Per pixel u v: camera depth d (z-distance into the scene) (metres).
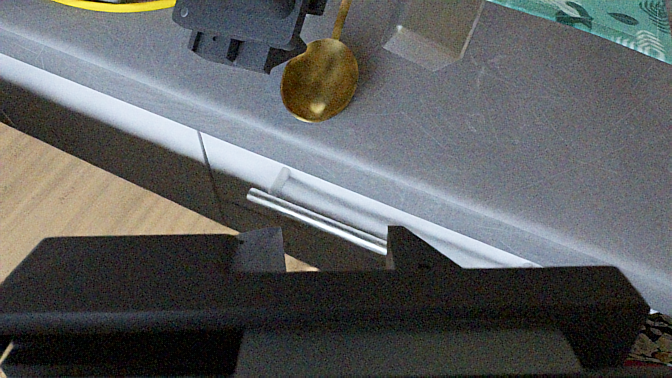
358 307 0.054
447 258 0.100
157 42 0.325
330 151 0.294
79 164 0.362
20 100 0.476
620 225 0.287
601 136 0.326
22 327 0.055
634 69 0.370
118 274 0.060
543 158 0.309
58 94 0.430
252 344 0.053
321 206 0.415
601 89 0.353
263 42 0.206
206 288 0.057
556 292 0.055
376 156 0.293
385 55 0.345
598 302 0.054
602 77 0.360
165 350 0.061
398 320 0.055
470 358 0.050
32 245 0.324
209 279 0.059
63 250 0.065
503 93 0.338
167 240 0.066
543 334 0.053
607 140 0.325
